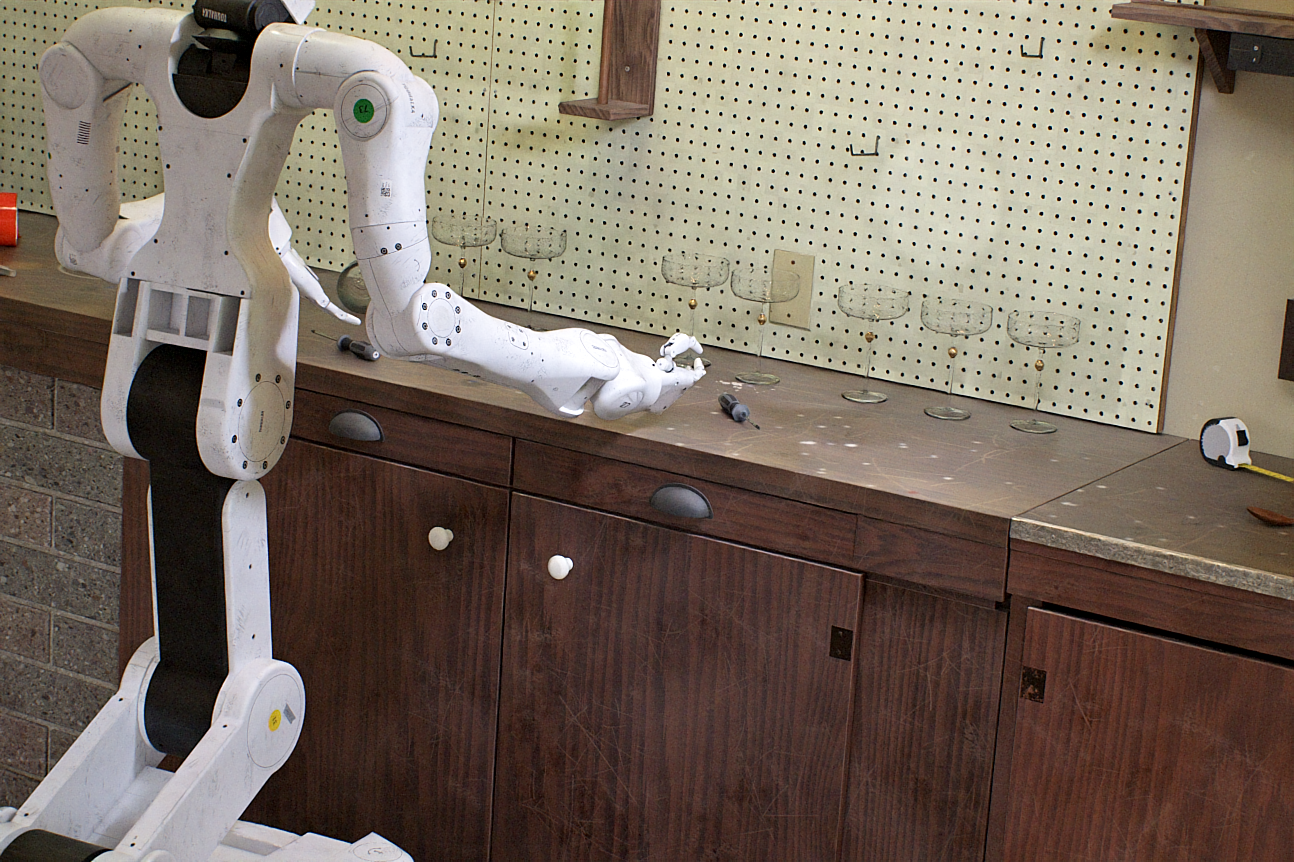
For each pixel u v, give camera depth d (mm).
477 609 4114
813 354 4411
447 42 4693
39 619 4635
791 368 4400
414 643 4188
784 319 4423
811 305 4399
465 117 4697
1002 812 3720
